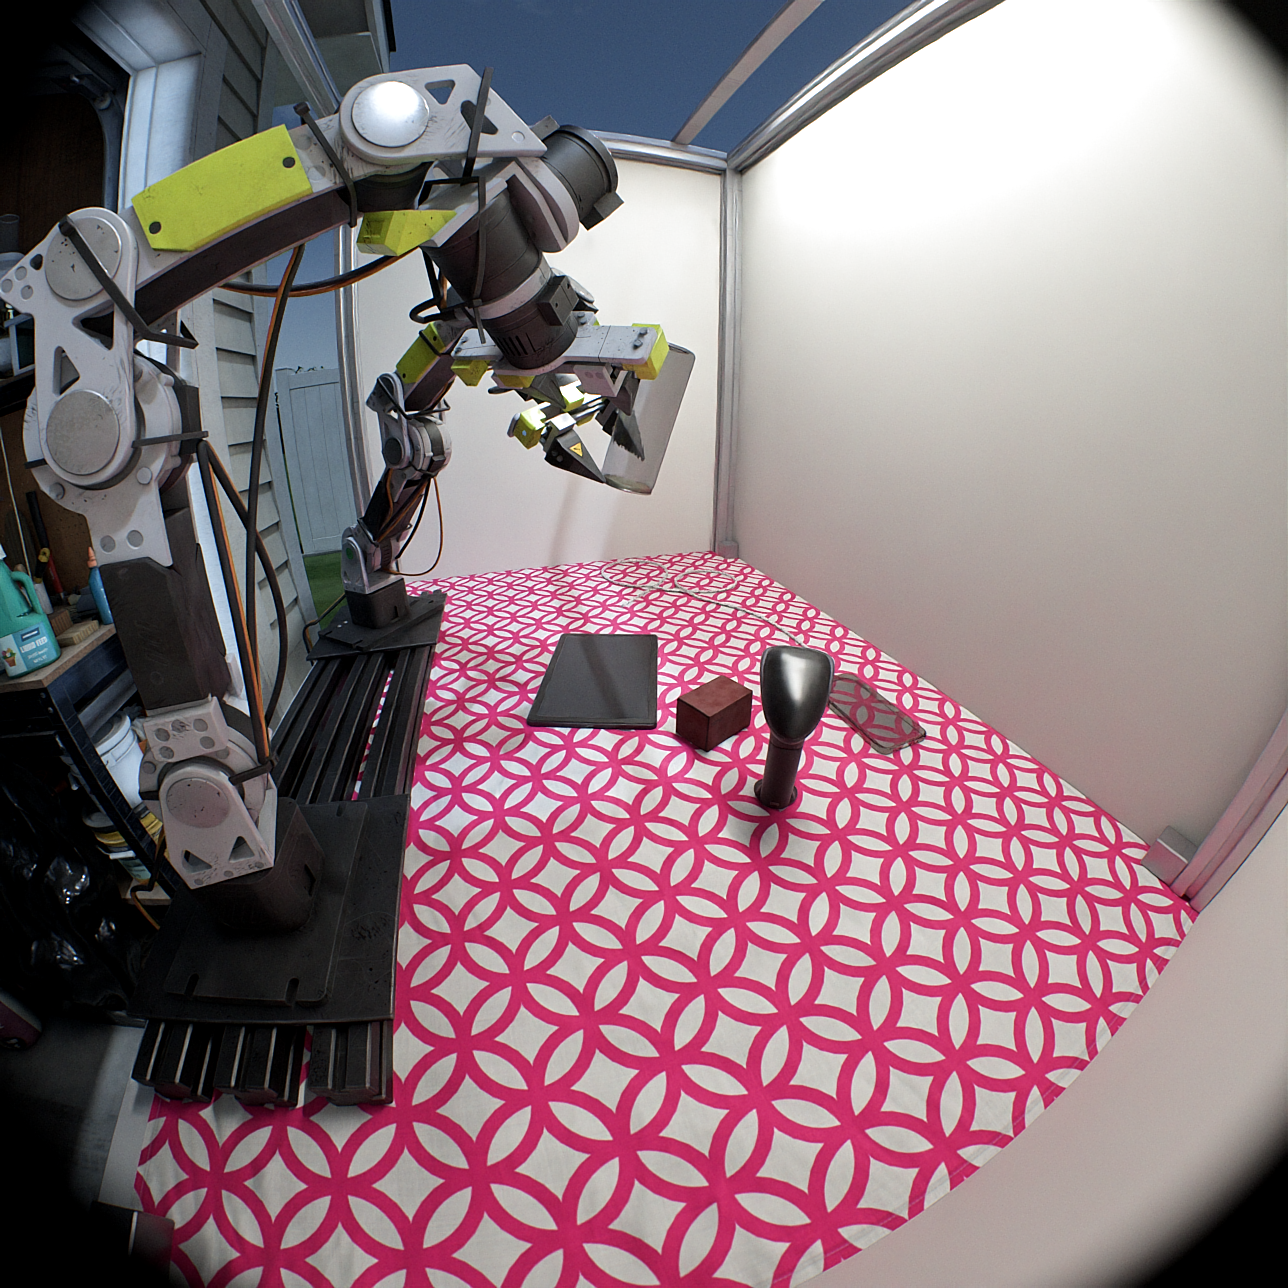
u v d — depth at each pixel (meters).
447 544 1.016
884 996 0.255
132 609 0.152
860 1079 0.204
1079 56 0.207
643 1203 0.146
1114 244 0.276
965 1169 0.138
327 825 0.323
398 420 0.504
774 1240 0.124
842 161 0.574
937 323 0.516
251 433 0.937
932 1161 0.148
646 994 0.270
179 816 0.179
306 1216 0.105
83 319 0.105
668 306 0.963
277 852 0.233
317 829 0.318
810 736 0.538
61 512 0.737
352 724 0.473
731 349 1.016
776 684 0.389
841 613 0.821
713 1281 0.106
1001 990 0.239
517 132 0.171
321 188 0.143
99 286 0.098
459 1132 0.174
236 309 0.807
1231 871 0.215
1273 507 0.206
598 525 1.115
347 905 0.267
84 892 0.529
